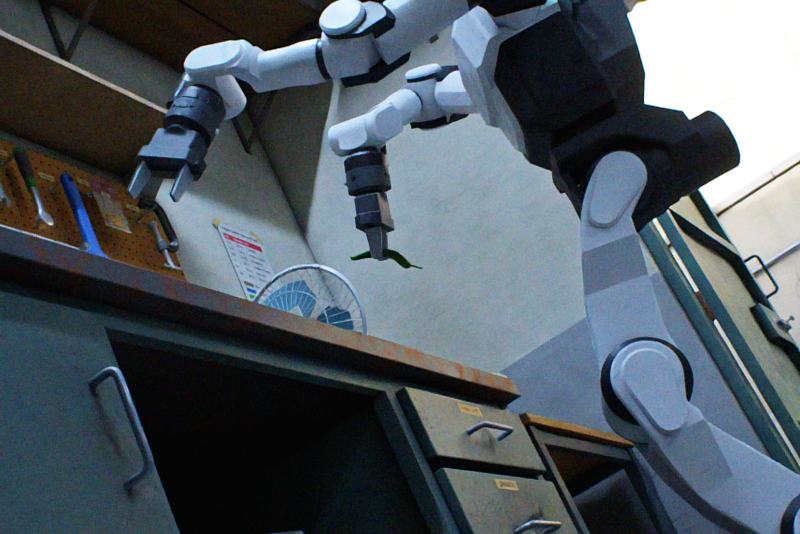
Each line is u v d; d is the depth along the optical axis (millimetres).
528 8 2096
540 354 3338
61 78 2615
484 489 2088
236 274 3236
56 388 1270
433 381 2210
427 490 1958
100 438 1284
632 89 2170
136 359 1644
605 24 2167
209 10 3501
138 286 1496
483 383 2354
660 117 2122
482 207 3504
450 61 3644
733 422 3066
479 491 2065
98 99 2725
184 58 3634
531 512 2213
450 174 3572
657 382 1917
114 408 1335
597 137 2127
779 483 1882
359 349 1950
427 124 2709
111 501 1241
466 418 2208
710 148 2102
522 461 2326
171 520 1340
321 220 3751
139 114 2831
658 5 8168
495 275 3445
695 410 1901
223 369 1788
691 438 1894
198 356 1627
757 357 3247
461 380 2269
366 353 1967
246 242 3392
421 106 2683
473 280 3474
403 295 3569
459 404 2218
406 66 3713
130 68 3412
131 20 3401
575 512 2474
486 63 2161
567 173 2148
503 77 2161
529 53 2145
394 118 2540
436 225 3562
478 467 2175
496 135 3527
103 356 1373
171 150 2041
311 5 3923
